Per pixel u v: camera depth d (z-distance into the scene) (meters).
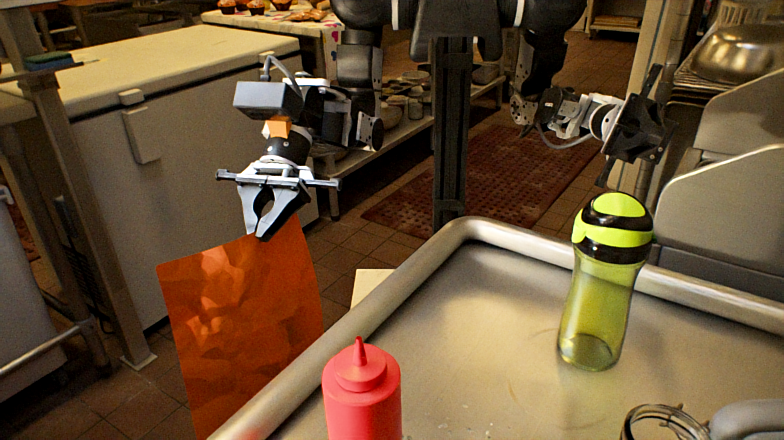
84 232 1.506
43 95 1.319
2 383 1.516
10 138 1.309
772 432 0.466
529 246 0.750
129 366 1.777
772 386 0.557
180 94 1.728
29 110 1.294
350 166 2.513
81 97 1.477
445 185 1.023
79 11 2.958
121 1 3.138
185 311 0.616
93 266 1.584
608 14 5.891
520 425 0.520
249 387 0.706
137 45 2.016
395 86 3.484
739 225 0.723
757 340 0.614
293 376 0.534
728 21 1.415
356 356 0.359
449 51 0.895
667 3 1.943
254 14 2.300
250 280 0.650
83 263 1.826
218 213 1.996
